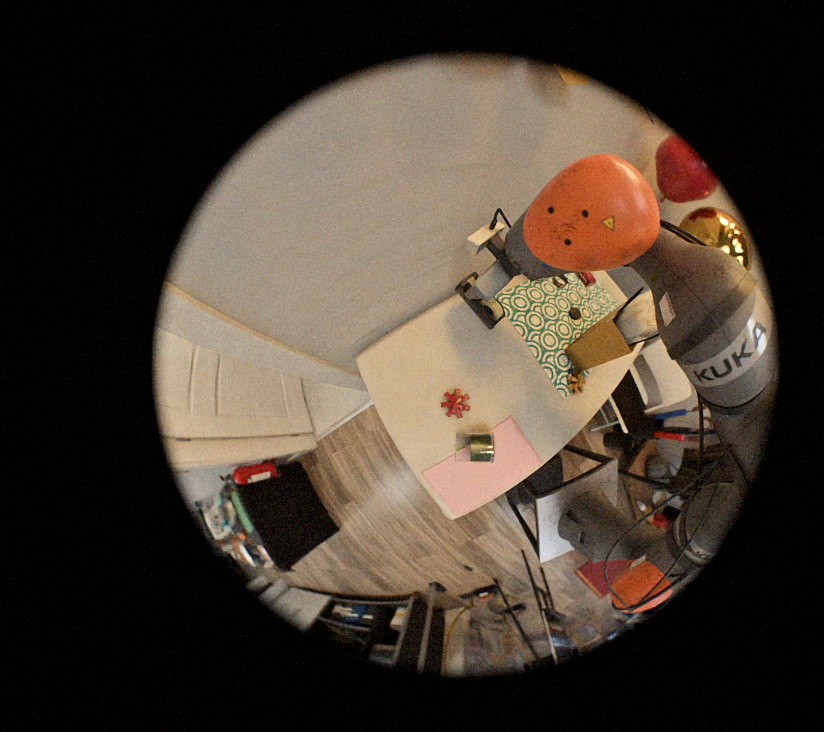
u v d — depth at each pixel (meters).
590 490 0.400
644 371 0.826
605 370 0.473
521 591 0.640
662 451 0.743
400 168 0.132
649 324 0.204
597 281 0.574
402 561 0.772
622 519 0.216
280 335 0.230
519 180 0.229
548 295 0.533
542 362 0.471
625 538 0.159
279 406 0.779
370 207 0.170
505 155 0.159
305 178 0.064
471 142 0.122
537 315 0.510
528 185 0.248
